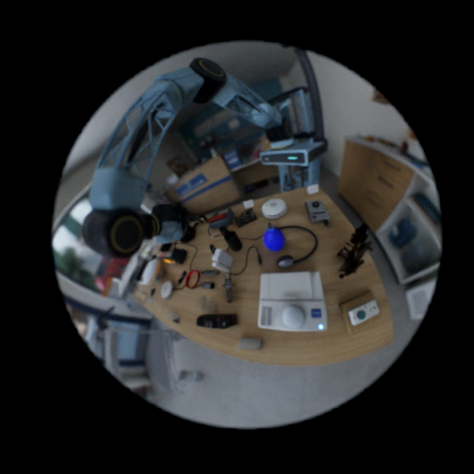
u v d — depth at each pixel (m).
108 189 0.061
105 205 0.064
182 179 1.646
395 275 0.419
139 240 0.121
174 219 0.220
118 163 0.062
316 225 0.301
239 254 0.356
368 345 0.071
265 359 0.144
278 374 0.430
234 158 1.471
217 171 1.608
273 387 0.352
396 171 0.276
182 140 2.512
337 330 0.128
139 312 0.810
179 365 0.616
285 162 0.478
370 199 0.654
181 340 0.847
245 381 0.441
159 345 0.829
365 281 0.154
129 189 0.091
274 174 1.923
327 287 0.192
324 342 0.125
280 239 0.236
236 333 0.203
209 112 1.903
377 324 0.086
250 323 0.210
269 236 0.235
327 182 1.535
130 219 0.099
